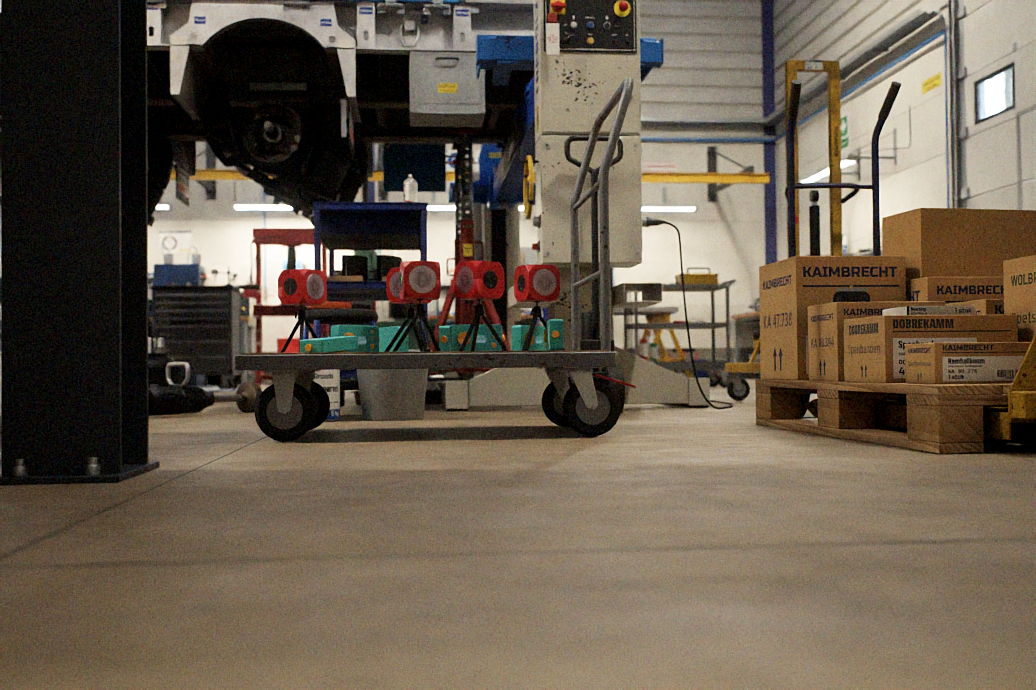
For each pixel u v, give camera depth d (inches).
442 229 582.21
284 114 252.76
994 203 371.45
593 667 26.29
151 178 290.57
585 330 174.55
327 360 109.36
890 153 457.48
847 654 27.23
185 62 229.25
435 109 234.42
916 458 83.59
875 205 149.06
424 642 28.86
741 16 600.65
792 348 122.23
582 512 54.44
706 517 52.17
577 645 28.38
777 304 127.15
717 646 28.13
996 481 66.73
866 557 40.90
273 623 31.21
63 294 73.14
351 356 109.60
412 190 201.67
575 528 49.04
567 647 28.19
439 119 240.60
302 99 257.90
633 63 174.40
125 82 81.05
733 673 25.65
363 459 88.04
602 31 173.97
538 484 67.75
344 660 27.16
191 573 39.08
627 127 174.09
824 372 113.77
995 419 88.31
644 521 51.04
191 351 387.36
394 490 65.23
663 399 190.08
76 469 72.99
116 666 26.82
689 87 598.37
